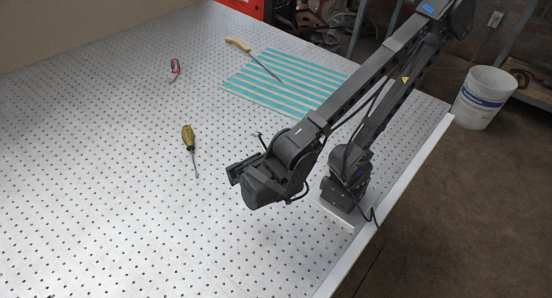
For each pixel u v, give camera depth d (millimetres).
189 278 778
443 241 1800
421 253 1742
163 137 1090
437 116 1261
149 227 862
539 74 2693
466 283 1645
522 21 2278
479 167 2203
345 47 3198
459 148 2318
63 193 916
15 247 801
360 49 3190
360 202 948
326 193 926
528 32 2772
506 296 1612
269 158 674
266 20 2622
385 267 1675
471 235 1838
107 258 798
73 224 853
